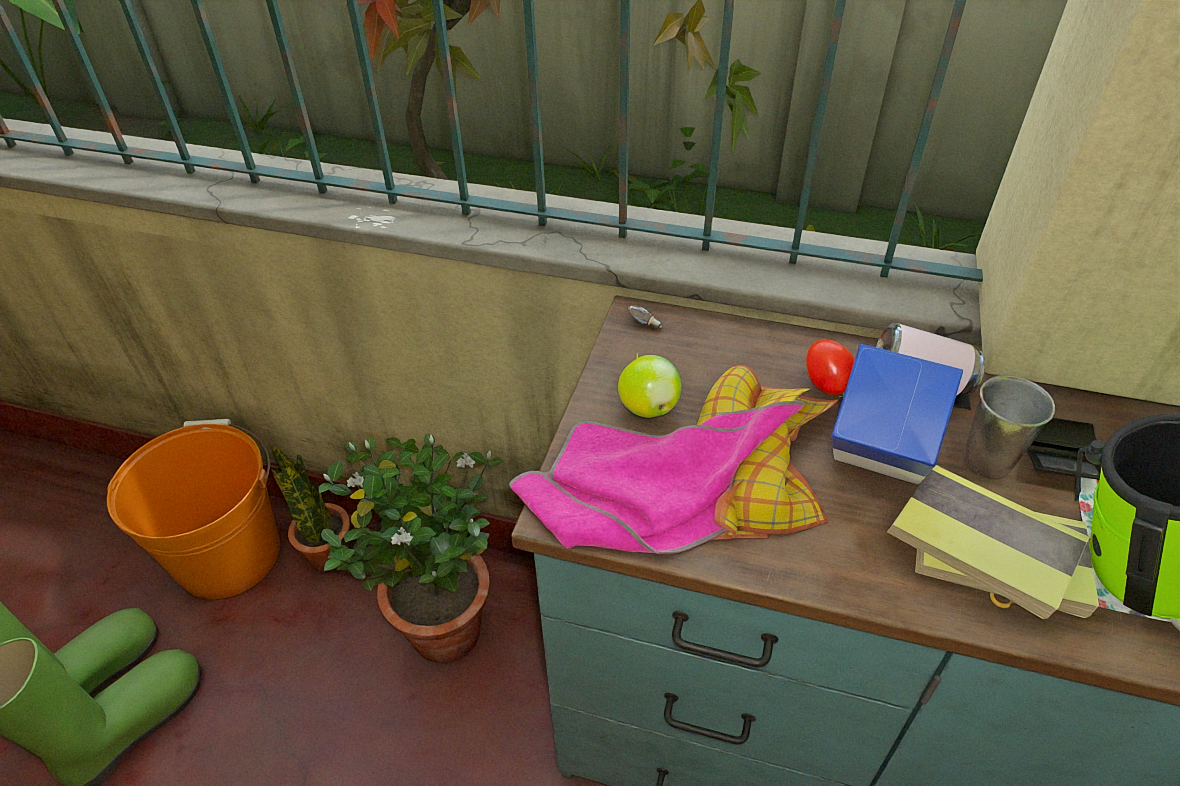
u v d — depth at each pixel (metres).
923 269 1.121
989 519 0.855
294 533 1.690
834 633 0.877
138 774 1.453
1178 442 0.783
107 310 1.603
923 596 0.833
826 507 0.915
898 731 0.977
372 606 1.683
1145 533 0.721
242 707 1.537
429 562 1.366
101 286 1.557
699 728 1.045
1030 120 1.009
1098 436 0.981
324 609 1.680
